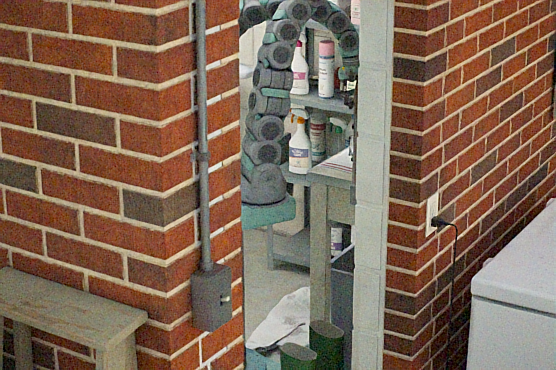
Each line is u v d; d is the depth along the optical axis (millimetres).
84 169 2263
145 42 2091
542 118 4099
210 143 2288
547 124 4154
